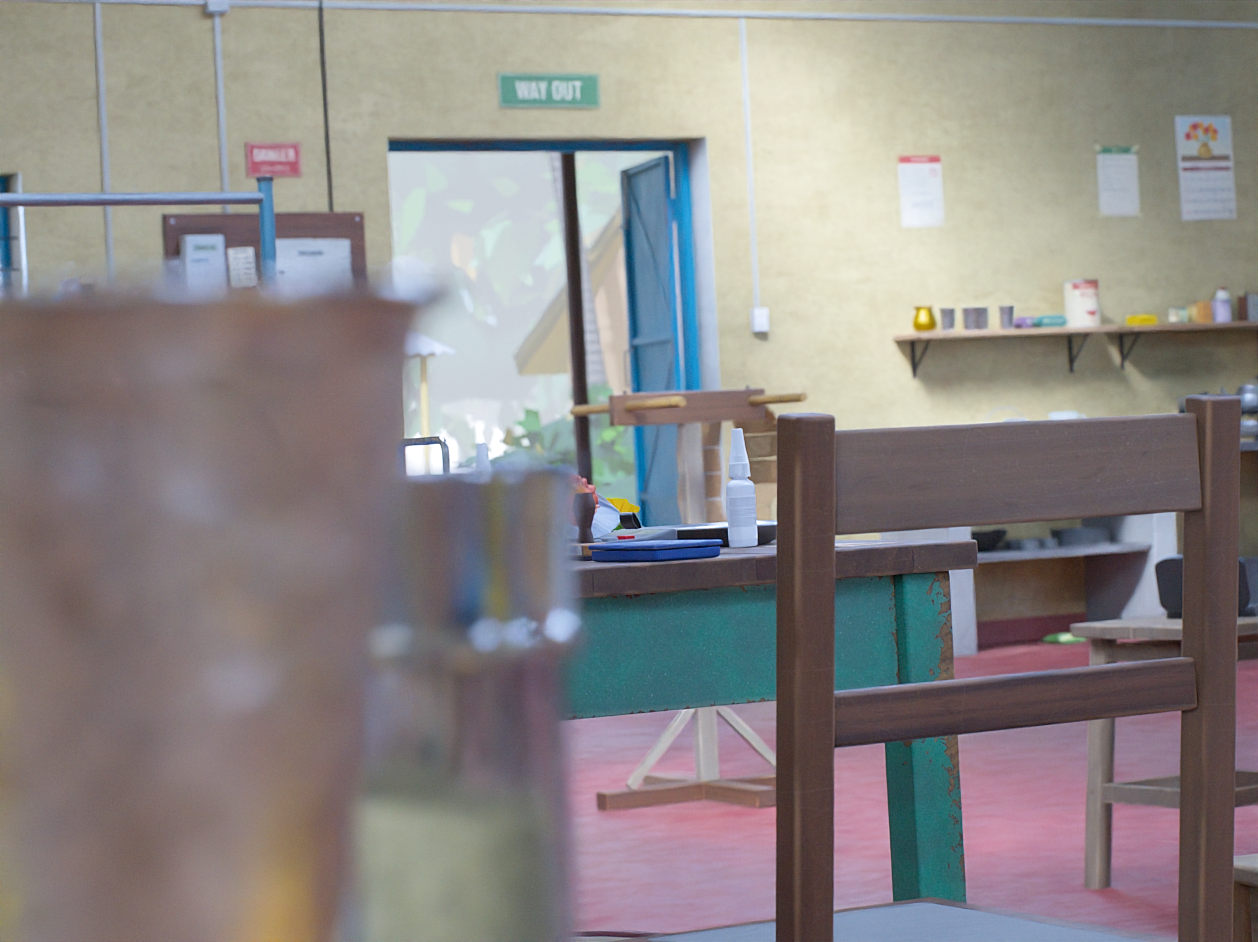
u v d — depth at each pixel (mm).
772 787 7493
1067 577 13274
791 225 12687
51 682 366
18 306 356
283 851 381
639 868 6476
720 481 7810
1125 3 13483
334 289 367
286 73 11692
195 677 369
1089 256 13365
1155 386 13510
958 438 2247
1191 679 2369
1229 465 2361
